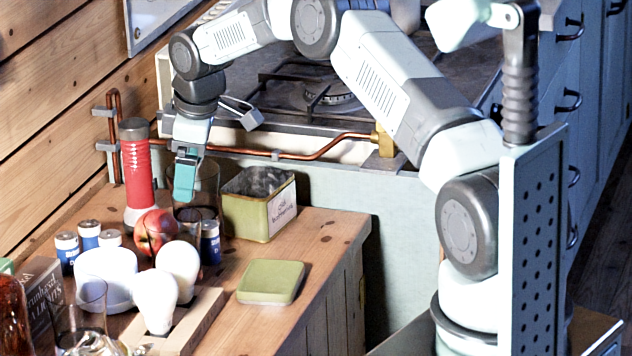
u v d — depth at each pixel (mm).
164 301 1992
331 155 2548
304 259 2256
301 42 1928
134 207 2334
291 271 2190
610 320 1784
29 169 2314
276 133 2567
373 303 2481
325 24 1885
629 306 3660
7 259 2104
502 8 1459
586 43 3521
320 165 2418
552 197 1569
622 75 4127
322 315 2241
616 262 3858
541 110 3045
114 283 2119
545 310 1617
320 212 2391
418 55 1847
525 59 1471
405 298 2456
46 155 2359
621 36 4036
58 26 2367
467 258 1694
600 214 4099
